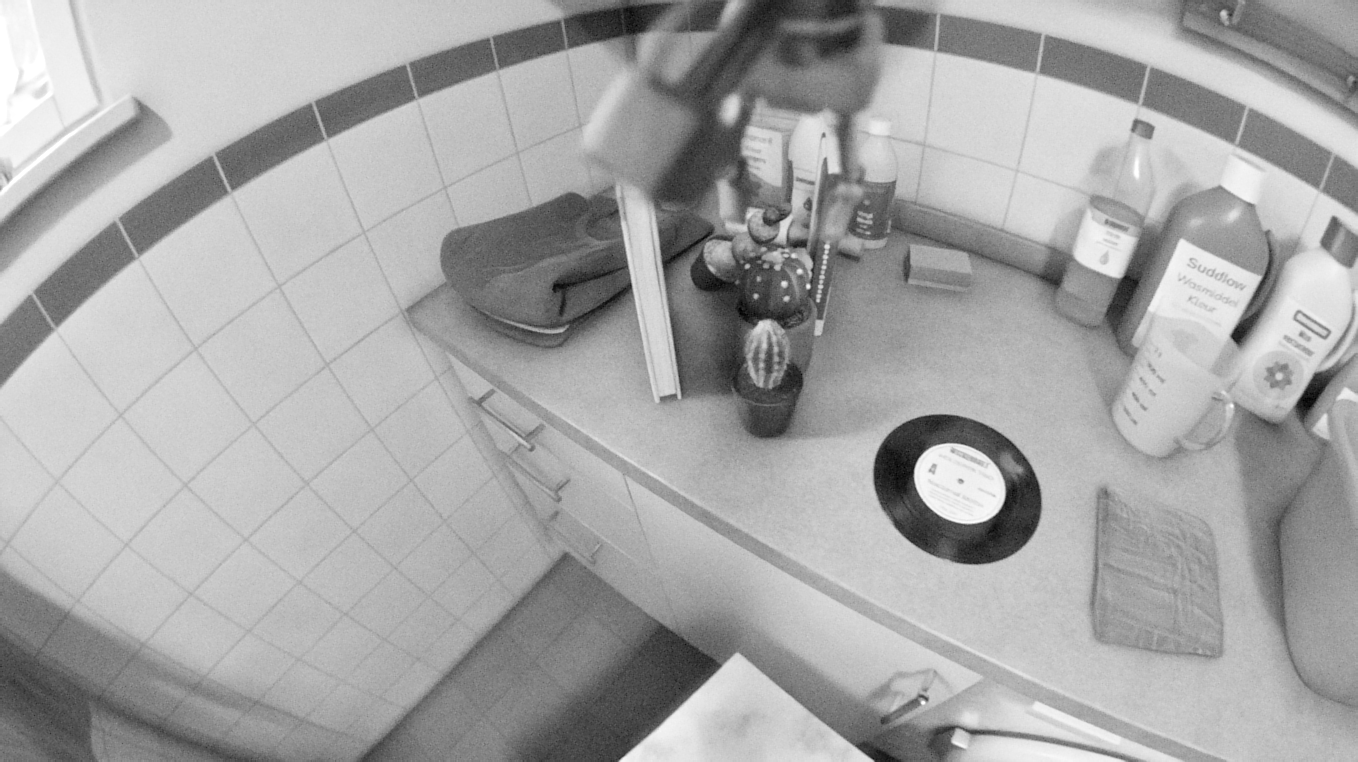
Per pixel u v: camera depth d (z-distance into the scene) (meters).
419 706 1.026
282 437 0.604
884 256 0.729
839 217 0.222
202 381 0.472
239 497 0.557
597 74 0.841
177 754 0.417
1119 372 0.517
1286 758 0.157
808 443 0.486
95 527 0.344
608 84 0.873
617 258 0.655
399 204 0.648
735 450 0.486
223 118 0.388
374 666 0.879
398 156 0.614
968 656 0.328
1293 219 0.355
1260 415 0.424
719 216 0.854
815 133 0.693
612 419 0.527
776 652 0.712
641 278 0.437
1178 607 0.291
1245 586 0.289
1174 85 0.395
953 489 0.429
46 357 0.260
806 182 0.755
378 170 0.598
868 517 0.420
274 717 0.658
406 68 0.560
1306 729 0.163
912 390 0.526
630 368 0.583
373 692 0.892
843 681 0.623
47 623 0.251
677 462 0.481
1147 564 0.329
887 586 0.372
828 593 0.401
